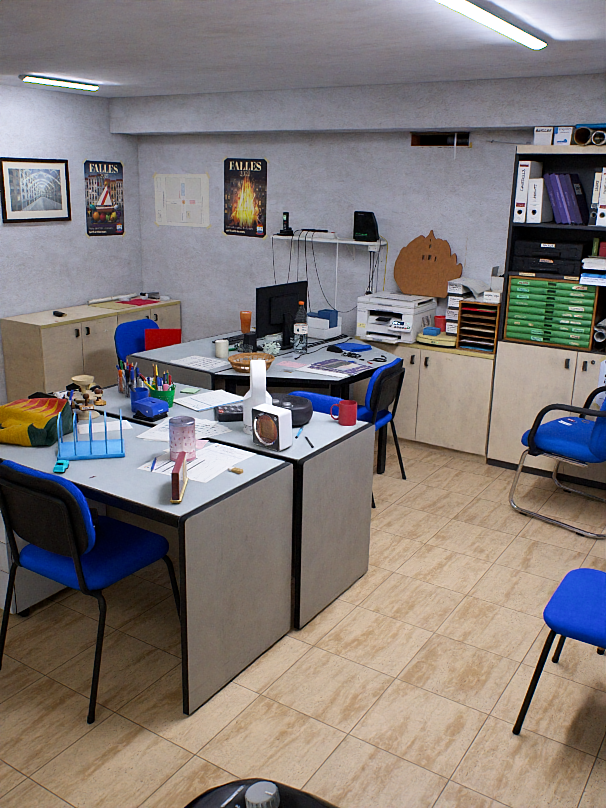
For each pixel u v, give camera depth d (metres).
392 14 2.823
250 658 2.903
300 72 4.444
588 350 4.510
